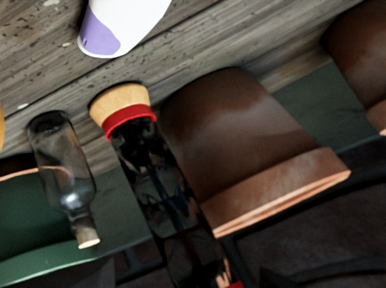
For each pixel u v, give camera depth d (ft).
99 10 0.592
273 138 0.900
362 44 0.972
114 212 1.505
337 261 1.287
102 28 0.623
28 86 0.841
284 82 1.336
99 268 0.304
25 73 0.795
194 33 0.869
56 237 1.031
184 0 0.752
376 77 0.943
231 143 0.935
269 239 1.396
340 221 1.315
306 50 1.160
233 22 0.881
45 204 1.100
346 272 1.281
